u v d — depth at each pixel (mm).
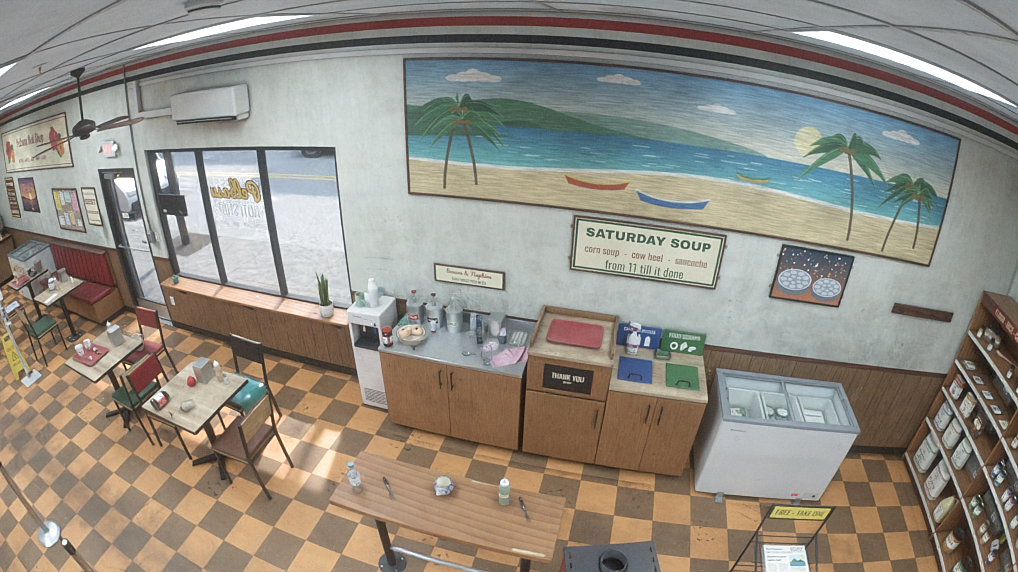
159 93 3975
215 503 3316
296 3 1708
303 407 4447
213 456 3703
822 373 3572
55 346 4867
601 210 3470
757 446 3253
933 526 2735
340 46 3375
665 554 3132
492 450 4094
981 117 2263
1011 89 913
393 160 3712
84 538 2640
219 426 4099
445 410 3971
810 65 2619
